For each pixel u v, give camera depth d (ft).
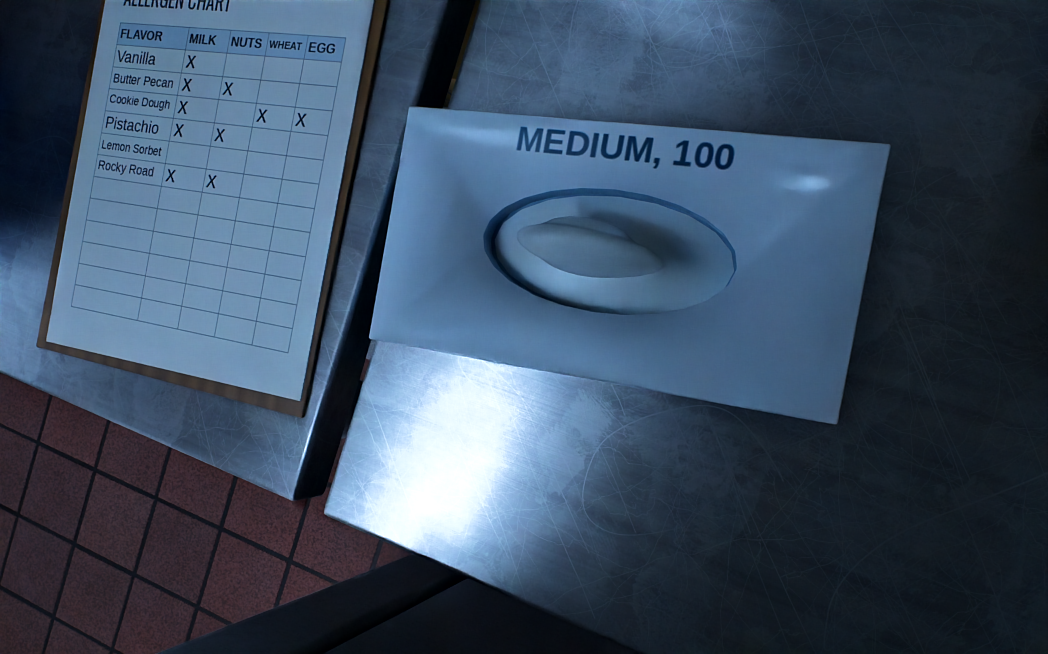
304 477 1.848
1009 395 1.396
